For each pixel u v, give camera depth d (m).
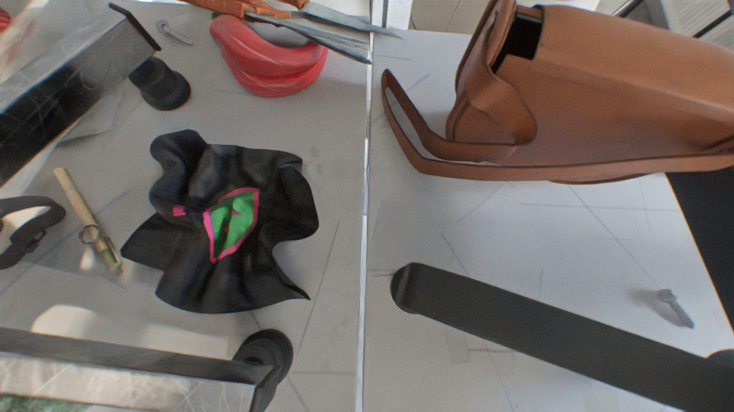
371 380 0.256
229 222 0.264
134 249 0.254
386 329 0.269
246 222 0.262
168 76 0.290
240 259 0.251
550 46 0.175
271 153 0.291
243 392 0.166
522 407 0.258
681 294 0.296
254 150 0.282
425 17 0.482
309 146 0.315
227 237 0.244
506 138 0.260
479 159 0.257
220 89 0.328
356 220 0.296
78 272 0.265
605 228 0.311
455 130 0.270
